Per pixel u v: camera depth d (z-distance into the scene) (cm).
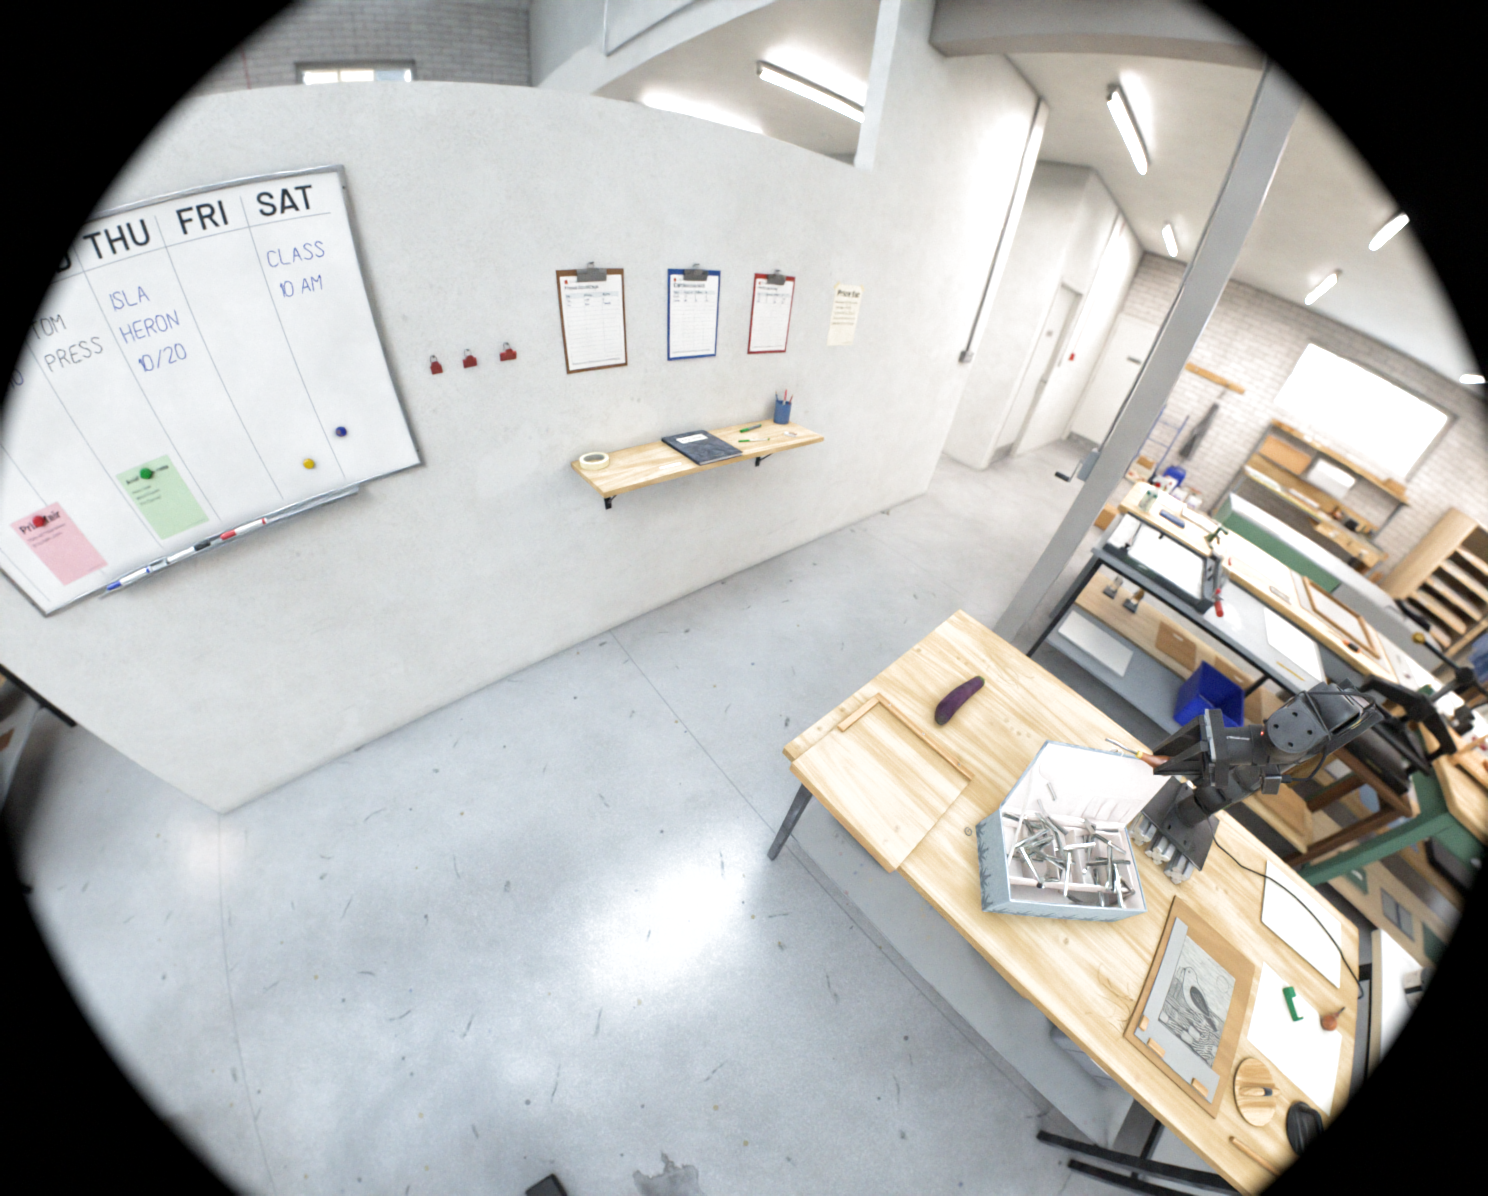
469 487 131.8
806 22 134.5
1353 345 262.7
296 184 55.3
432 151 68.9
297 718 128.8
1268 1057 40.4
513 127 75.2
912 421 288.0
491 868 131.7
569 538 171.6
